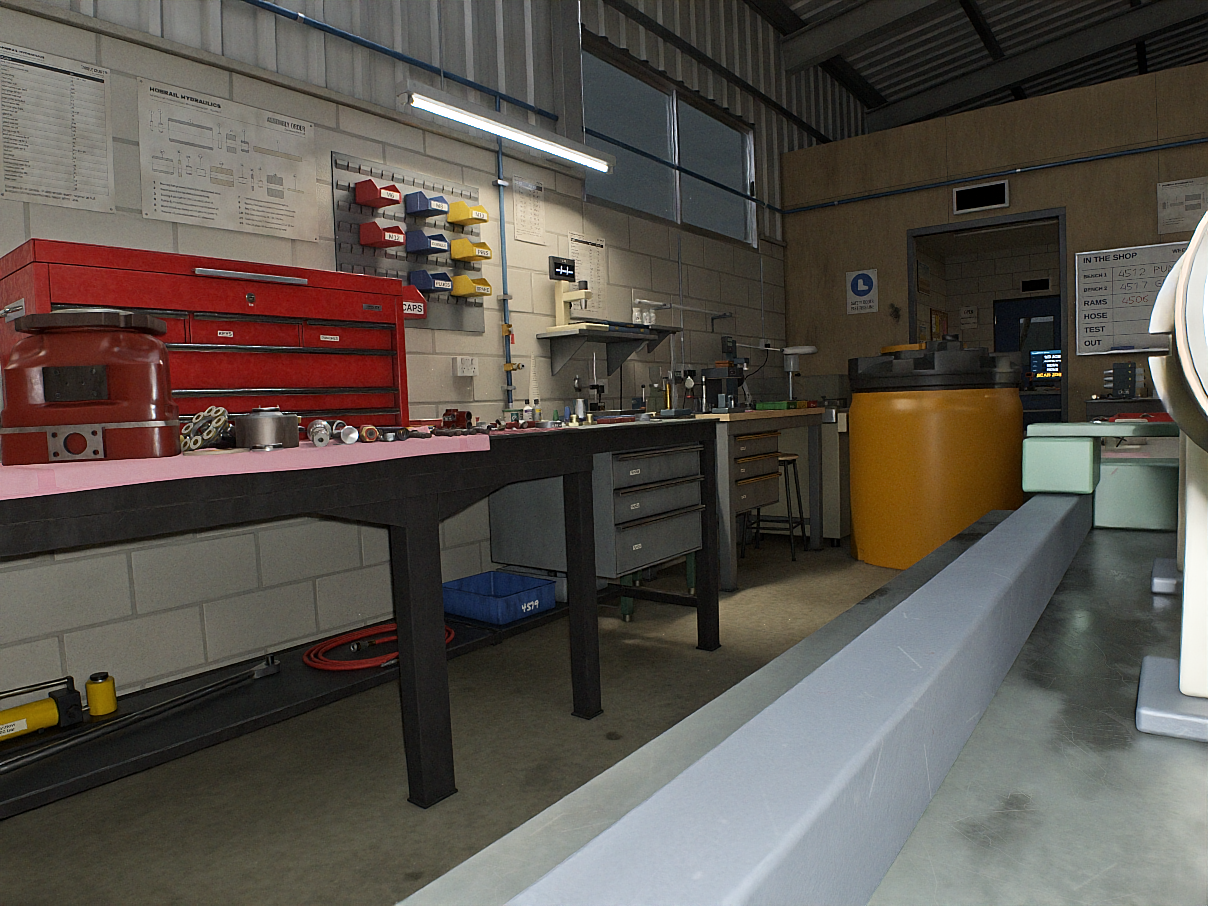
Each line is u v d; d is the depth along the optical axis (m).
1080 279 4.510
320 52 2.612
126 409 1.396
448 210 2.932
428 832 1.727
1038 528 0.534
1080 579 0.579
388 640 2.522
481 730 2.286
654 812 0.184
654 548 2.656
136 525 1.306
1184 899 0.207
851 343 5.434
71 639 2.053
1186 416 0.245
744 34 5.188
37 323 1.340
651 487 2.590
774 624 3.254
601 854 0.167
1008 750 0.308
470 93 3.193
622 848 0.169
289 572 2.587
